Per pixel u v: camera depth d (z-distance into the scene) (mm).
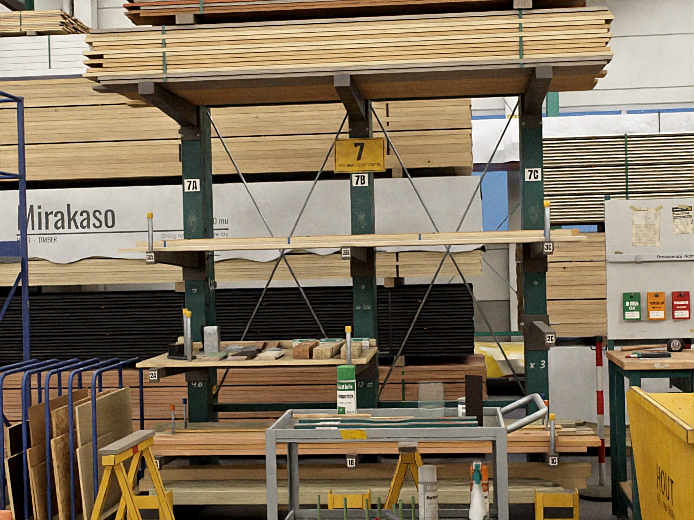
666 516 3691
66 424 6483
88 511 6244
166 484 6277
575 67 5867
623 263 6418
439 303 8374
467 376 3973
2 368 6656
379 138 6862
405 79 6121
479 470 3801
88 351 8654
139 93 5983
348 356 5898
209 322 7084
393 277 8324
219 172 8504
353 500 5670
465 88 6506
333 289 8469
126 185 9519
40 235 8602
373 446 5943
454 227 8284
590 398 8271
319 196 8394
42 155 8643
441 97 6994
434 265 8320
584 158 8314
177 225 8498
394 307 8406
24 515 6297
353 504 5670
